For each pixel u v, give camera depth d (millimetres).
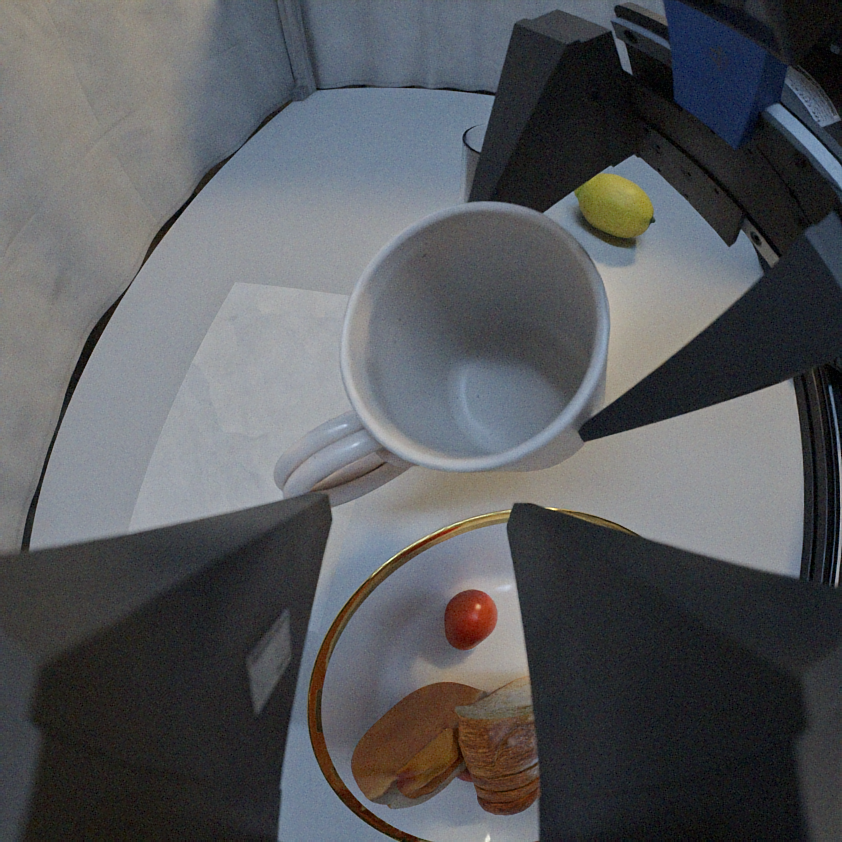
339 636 211
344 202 417
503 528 237
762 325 55
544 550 72
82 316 349
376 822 155
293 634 67
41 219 219
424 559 233
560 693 52
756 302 55
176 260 401
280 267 381
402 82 554
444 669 237
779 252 78
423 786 158
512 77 82
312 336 346
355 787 173
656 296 356
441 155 451
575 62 68
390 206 410
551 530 70
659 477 288
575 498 286
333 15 407
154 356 349
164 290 383
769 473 281
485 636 220
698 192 94
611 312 348
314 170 450
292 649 65
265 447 308
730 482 282
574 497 286
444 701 205
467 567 251
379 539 280
